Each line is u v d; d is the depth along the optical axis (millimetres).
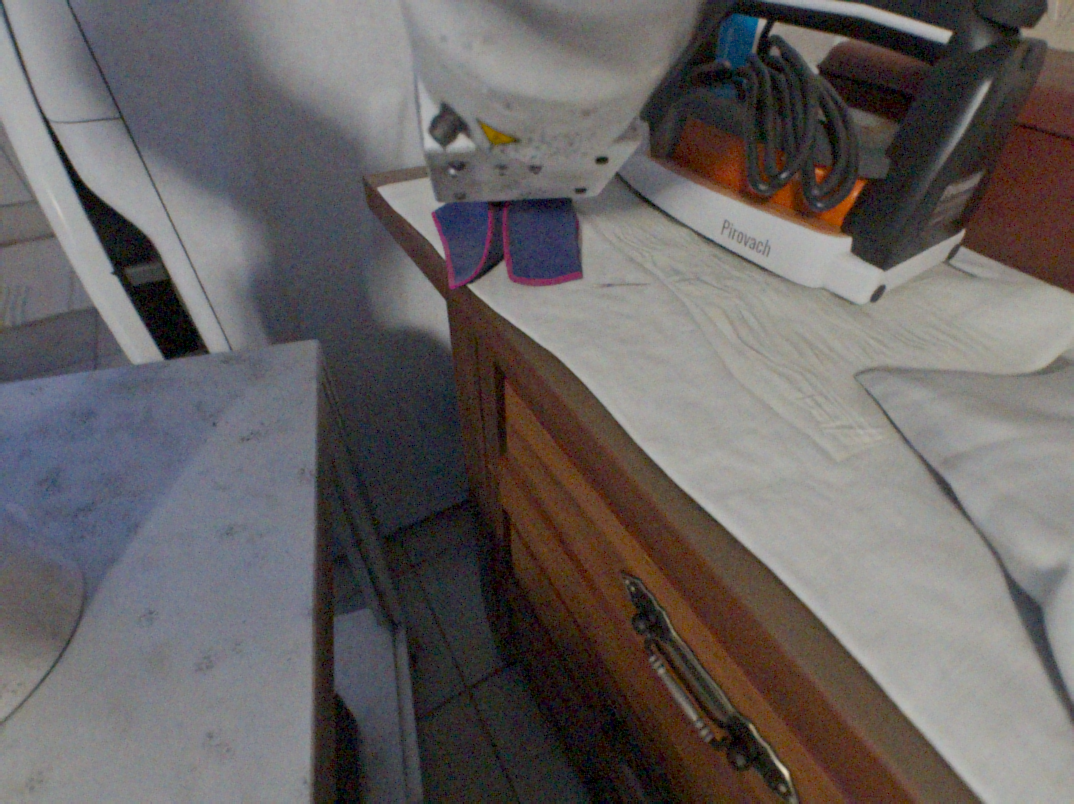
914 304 336
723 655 259
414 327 787
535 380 287
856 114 351
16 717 261
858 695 170
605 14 104
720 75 405
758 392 269
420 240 388
